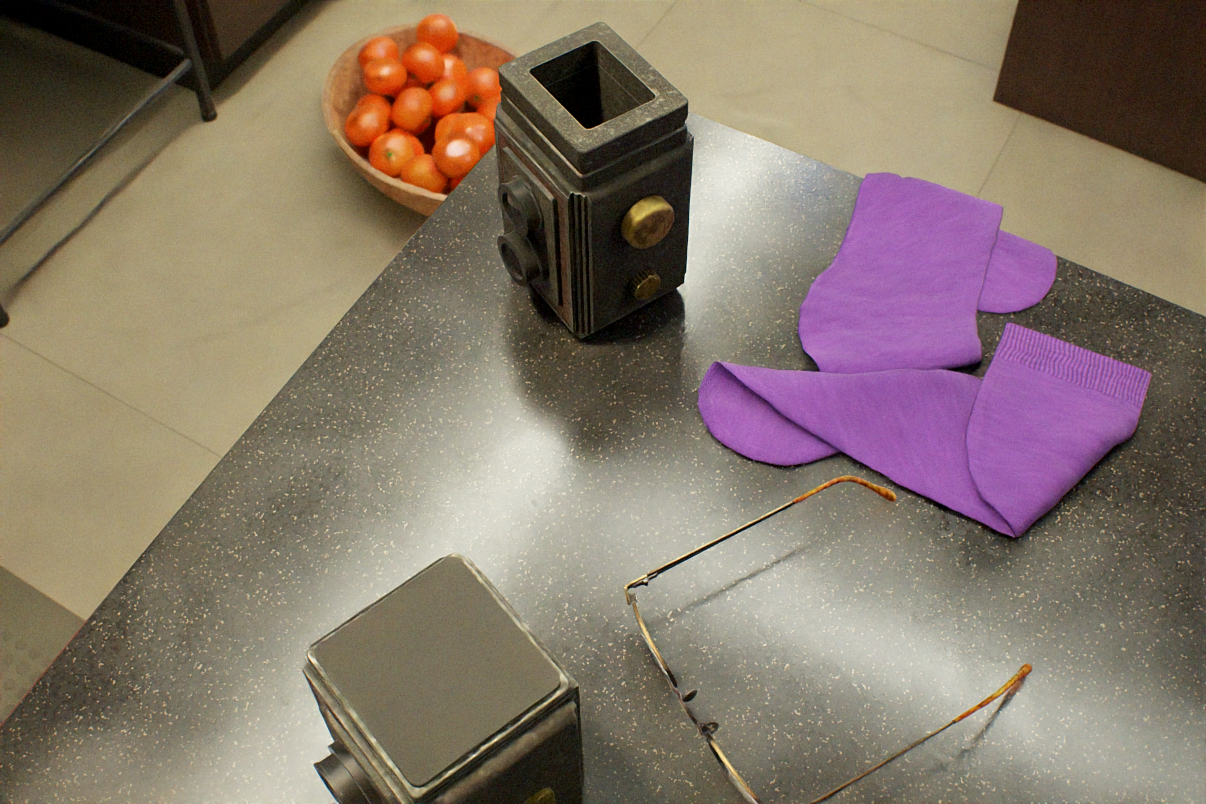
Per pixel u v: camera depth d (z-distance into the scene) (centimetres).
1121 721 59.1
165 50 206.7
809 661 61.4
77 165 191.8
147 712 60.5
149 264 196.9
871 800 57.5
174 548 65.5
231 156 209.7
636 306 71.6
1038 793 57.3
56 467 176.3
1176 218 198.4
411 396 70.6
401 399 70.5
